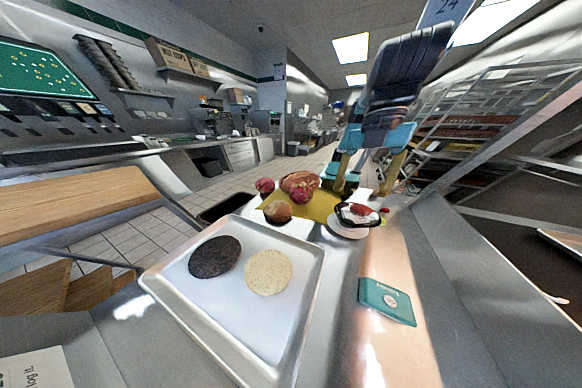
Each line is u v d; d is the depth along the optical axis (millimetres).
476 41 2067
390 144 205
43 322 152
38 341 135
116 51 1176
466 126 1827
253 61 2601
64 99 926
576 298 216
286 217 362
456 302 211
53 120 876
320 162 3495
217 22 1741
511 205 1033
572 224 752
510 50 1676
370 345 170
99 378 135
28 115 842
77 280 697
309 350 165
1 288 513
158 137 1778
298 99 3343
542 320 142
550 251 296
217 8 1521
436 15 358
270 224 367
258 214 406
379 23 1725
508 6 1446
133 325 184
